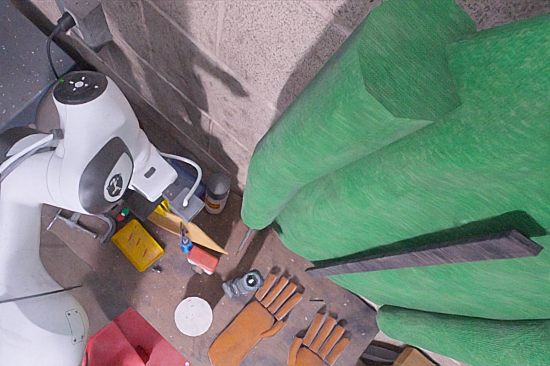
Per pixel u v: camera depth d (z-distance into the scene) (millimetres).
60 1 802
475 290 426
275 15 464
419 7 259
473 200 313
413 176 324
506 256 299
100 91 404
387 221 427
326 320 1001
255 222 716
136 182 520
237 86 646
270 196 525
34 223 492
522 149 245
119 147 435
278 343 998
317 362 965
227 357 961
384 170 351
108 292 1896
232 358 961
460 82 257
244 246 1052
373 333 1011
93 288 1898
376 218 434
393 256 432
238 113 718
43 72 1059
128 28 790
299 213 606
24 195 457
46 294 444
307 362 963
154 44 757
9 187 448
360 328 1013
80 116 402
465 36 253
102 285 1902
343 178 422
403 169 328
